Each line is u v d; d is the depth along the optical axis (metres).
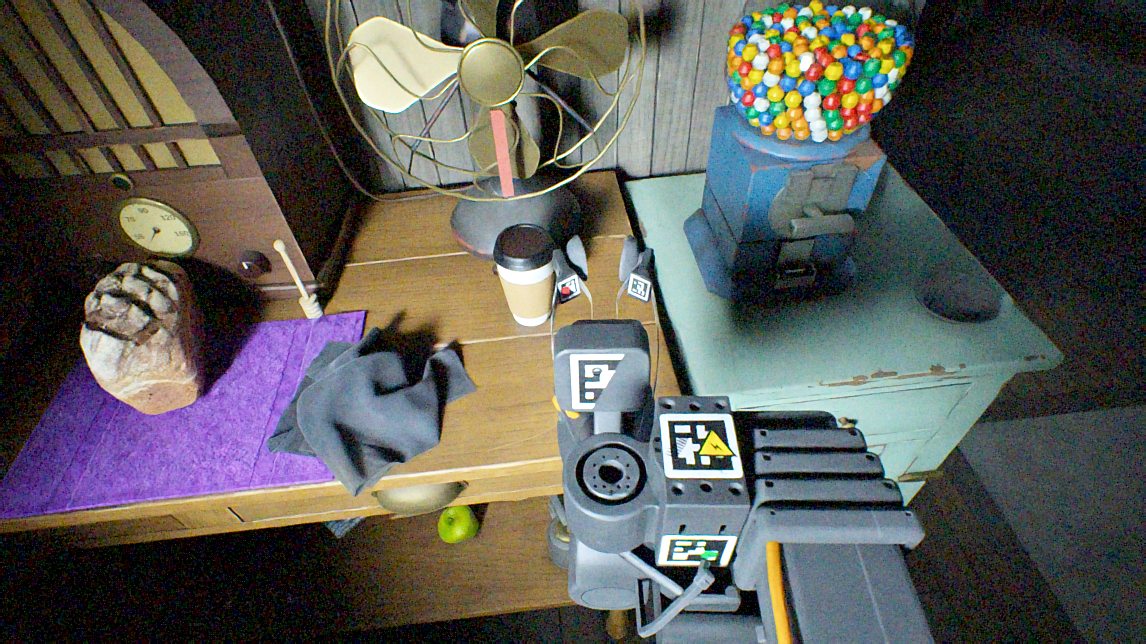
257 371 0.635
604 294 0.693
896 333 0.651
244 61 0.582
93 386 0.634
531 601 0.959
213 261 0.677
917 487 0.862
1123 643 1.080
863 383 0.615
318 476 0.542
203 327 0.665
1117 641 1.082
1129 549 1.193
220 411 0.601
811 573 0.206
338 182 0.801
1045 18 3.009
